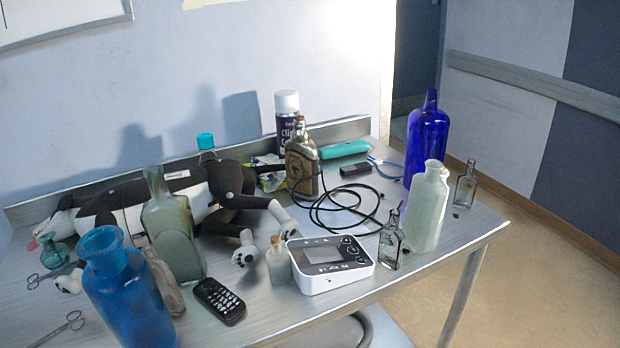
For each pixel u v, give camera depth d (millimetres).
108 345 460
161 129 843
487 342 1289
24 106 658
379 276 574
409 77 3463
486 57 2024
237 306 515
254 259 590
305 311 519
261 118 956
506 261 1692
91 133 764
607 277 1473
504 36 1848
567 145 1665
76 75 690
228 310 508
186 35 766
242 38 830
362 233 677
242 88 891
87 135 761
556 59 1583
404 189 809
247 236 625
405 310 1490
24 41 584
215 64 831
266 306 530
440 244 632
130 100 775
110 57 709
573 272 1551
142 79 767
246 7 797
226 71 851
